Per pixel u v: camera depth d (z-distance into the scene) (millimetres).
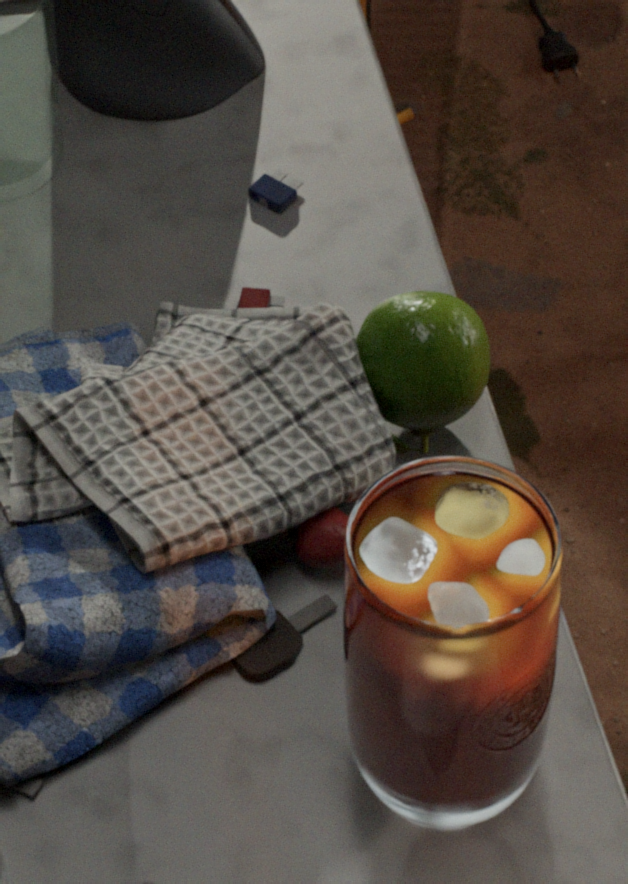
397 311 880
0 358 931
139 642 824
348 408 866
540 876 793
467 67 2283
